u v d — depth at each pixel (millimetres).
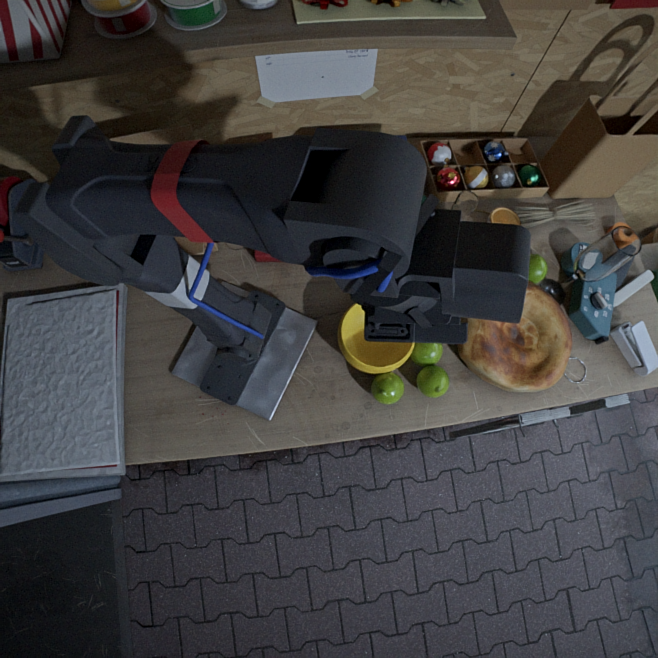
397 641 1303
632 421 1553
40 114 618
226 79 628
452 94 719
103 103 625
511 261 218
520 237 222
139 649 1262
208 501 1422
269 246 230
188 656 1263
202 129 732
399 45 441
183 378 658
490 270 220
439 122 794
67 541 1348
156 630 1283
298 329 688
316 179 232
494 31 441
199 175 215
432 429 1523
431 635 1310
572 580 1372
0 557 1319
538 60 648
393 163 199
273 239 218
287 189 201
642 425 1551
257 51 427
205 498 1424
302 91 678
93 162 236
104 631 1268
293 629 1306
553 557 1396
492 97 732
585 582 1370
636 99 645
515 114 781
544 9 525
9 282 706
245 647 1282
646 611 1344
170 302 426
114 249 312
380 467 1479
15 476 595
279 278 723
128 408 649
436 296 250
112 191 228
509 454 1504
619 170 709
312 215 193
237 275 722
